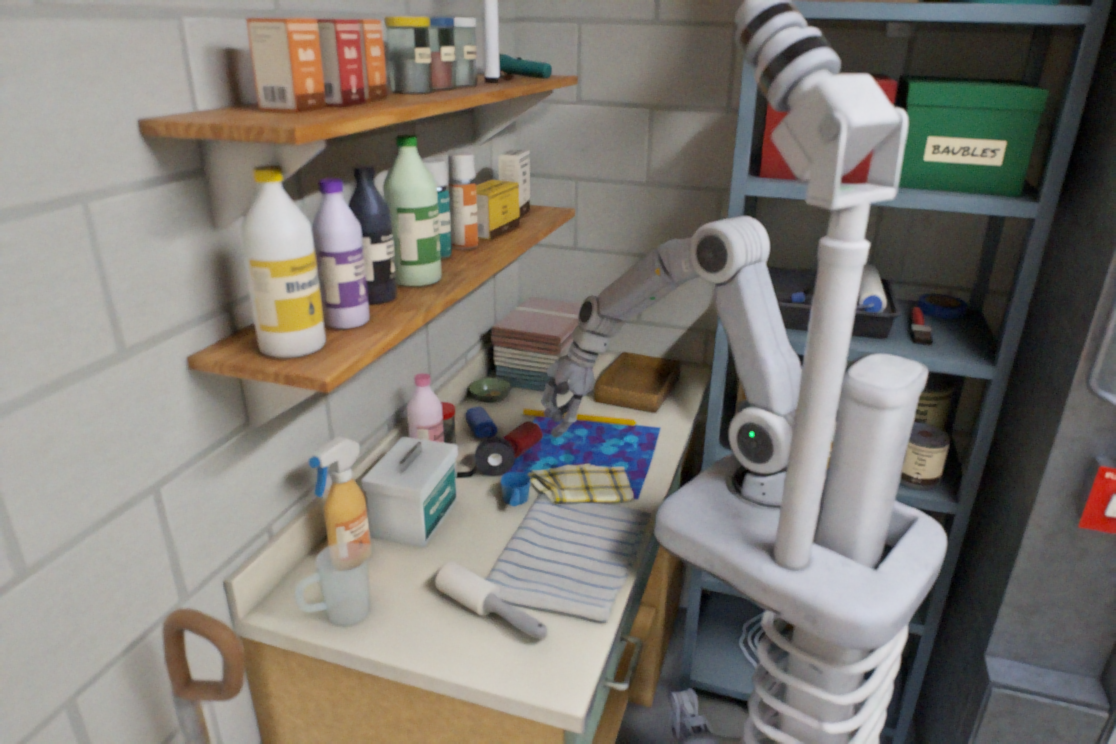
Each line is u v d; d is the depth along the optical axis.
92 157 0.885
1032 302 1.624
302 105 1.014
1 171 0.786
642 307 1.419
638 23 1.906
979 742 1.578
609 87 1.987
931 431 1.779
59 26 0.823
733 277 1.200
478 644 1.199
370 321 1.201
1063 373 1.379
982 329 1.769
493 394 1.986
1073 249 1.419
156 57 0.951
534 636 1.184
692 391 2.041
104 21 0.875
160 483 1.059
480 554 1.403
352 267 1.134
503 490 1.540
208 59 1.030
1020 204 1.442
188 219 1.039
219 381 1.142
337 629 1.223
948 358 1.609
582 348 1.504
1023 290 1.498
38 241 0.837
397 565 1.371
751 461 1.245
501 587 1.300
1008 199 1.457
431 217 1.323
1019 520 1.500
